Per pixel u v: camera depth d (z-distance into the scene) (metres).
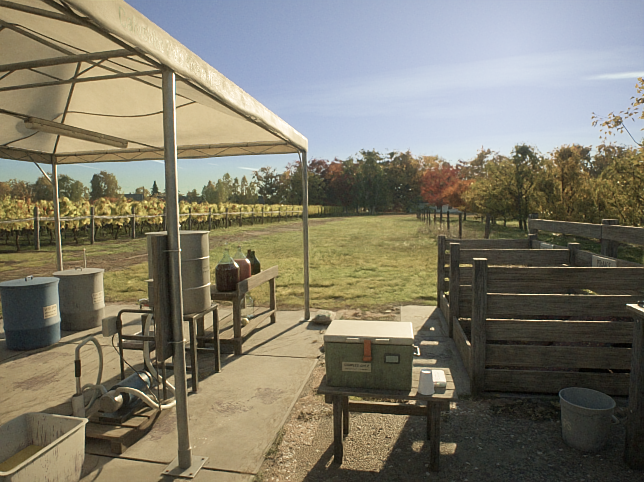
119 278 8.360
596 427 2.160
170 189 2.011
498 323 2.909
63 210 16.908
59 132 3.456
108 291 6.953
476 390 2.940
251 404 2.860
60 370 3.472
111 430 2.338
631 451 2.021
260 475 2.044
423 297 6.207
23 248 16.040
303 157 4.919
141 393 2.404
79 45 2.754
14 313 3.923
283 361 3.683
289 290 6.659
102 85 4.131
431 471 2.083
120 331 2.760
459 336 3.780
